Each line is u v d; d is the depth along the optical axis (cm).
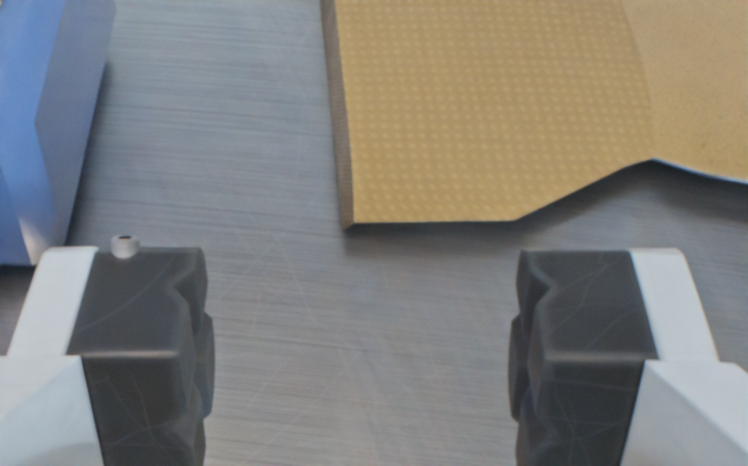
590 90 24.3
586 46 24.6
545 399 8.9
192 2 28.0
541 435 9.3
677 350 8.4
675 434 8.3
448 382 23.4
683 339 8.5
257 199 25.5
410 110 24.5
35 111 20.4
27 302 9.8
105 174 26.1
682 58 24.3
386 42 25.2
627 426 8.9
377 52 25.2
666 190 24.9
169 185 25.8
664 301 8.8
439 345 23.8
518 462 10.0
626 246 24.4
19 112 20.1
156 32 27.7
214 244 25.1
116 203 25.8
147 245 25.3
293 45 27.2
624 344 8.6
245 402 23.6
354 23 25.5
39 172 21.5
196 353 10.6
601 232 24.6
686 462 8.3
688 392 8.0
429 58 24.9
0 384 9.1
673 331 8.6
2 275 25.3
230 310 24.5
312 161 25.8
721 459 7.8
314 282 24.6
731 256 24.1
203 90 26.8
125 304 9.6
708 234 24.4
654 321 8.7
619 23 25.1
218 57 27.2
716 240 24.3
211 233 25.2
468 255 24.6
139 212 25.6
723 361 23.1
